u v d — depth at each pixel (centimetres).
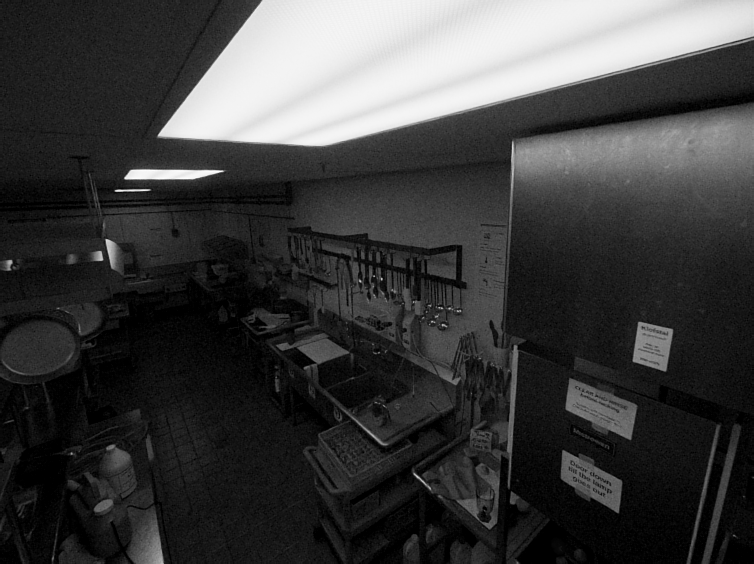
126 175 242.7
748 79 59.9
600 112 83.2
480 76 54.3
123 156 138.9
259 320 471.8
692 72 55.2
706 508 122.9
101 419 288.3
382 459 229.5
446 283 266.5
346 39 39.8
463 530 271.4
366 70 50.1
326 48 42.1
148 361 570.7
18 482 163.2
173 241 789.6
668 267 81.9
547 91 62.5
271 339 414.8
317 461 245.9
